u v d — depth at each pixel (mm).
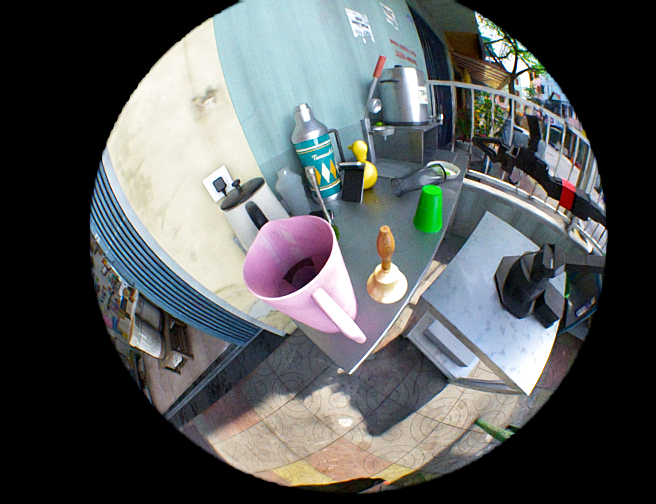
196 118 222
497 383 177
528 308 199
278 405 545
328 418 486
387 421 428
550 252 159
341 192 578
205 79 161
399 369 662
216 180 333
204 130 263
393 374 648
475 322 257
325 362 770
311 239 237
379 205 502
